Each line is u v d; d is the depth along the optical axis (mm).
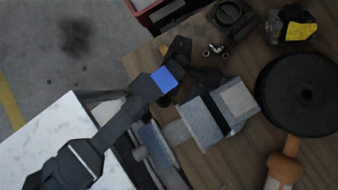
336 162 900
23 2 2157
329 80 841
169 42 1039
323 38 960
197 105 831
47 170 701
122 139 1647
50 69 2043
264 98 859
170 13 1079
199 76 824
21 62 2086
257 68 979
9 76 2085
